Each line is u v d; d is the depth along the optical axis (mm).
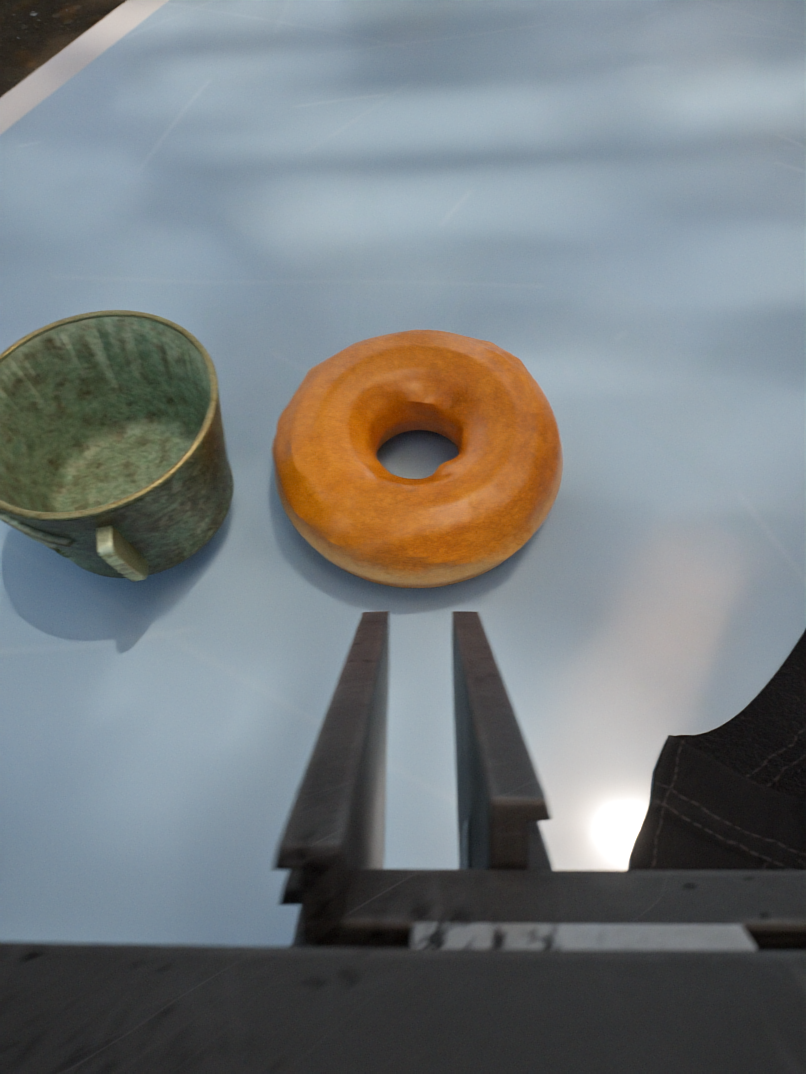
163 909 224
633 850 224
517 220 363
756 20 439
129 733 250
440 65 431
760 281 336
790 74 411
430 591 270
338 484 250
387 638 126
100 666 262
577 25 445
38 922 224
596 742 241
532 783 63
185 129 413
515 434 256
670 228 356
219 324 339
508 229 361
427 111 410
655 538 276
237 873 228
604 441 298
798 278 336
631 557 273
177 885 227
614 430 300
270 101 422
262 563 279
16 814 239
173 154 402
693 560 271
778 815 224
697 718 243
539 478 252
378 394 274
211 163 397
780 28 433
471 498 246
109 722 252
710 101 402
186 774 243
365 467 256
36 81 450
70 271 362
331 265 354
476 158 388
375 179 384
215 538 285
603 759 239
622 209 364
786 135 385
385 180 383
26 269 364
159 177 393
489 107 409
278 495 293
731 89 407
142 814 237
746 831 222
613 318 329
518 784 63
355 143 399
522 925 53
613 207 365
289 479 258
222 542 284
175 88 433
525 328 329
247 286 350
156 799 239
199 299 348
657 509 282
